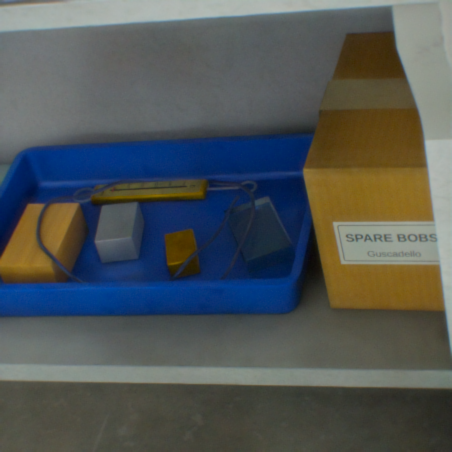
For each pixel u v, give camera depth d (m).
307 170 1.102
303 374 1.158
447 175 0.679
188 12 0.588
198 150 1.384
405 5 0.566
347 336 1.174
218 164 1.390
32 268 1.283
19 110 1.479
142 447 1.283
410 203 1.098
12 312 1.283
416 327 1.165
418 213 1.104
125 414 1.324
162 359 1.201
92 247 1.351
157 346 1.216
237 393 1.314
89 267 1.325
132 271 1.306
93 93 1.439
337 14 1.305
